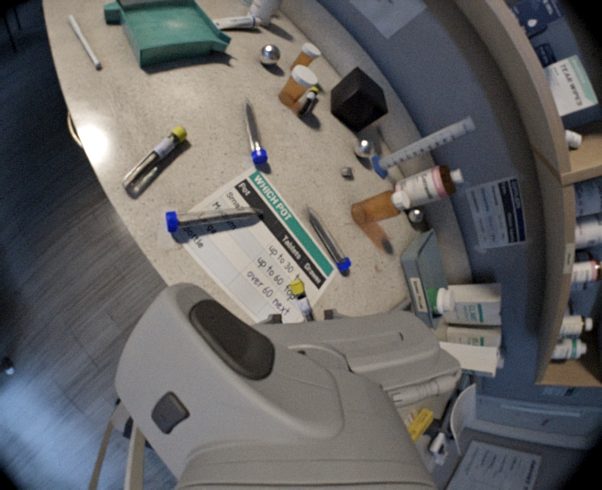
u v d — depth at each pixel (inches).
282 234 10.94
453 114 13.56
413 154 14.36
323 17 13.76
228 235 9.36
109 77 6.55
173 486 24.08
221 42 9.10
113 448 20.93
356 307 13.19
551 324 9.06
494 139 12.01
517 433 25.45
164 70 8.32
